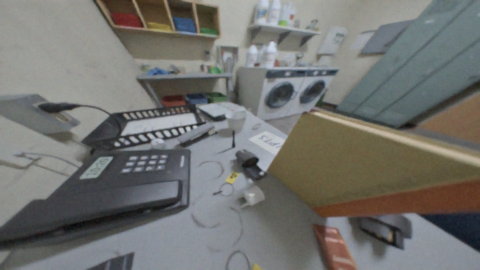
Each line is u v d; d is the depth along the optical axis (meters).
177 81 1.572
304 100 1.819
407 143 0.081
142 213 0.170
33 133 0.252
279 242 0.167
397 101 1.516
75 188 0.178
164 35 1.173
